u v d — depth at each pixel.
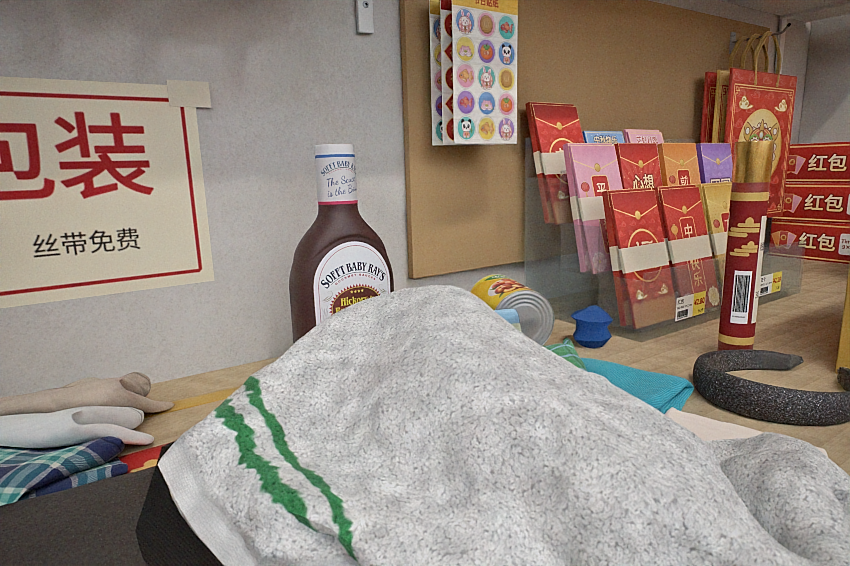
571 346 0.569
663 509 0.149
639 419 0.181
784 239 1.228
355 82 0.673
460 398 0.187
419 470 0.187
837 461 0.406
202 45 0.573
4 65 0.488
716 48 1.052
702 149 0.913
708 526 0.149
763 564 0.146
